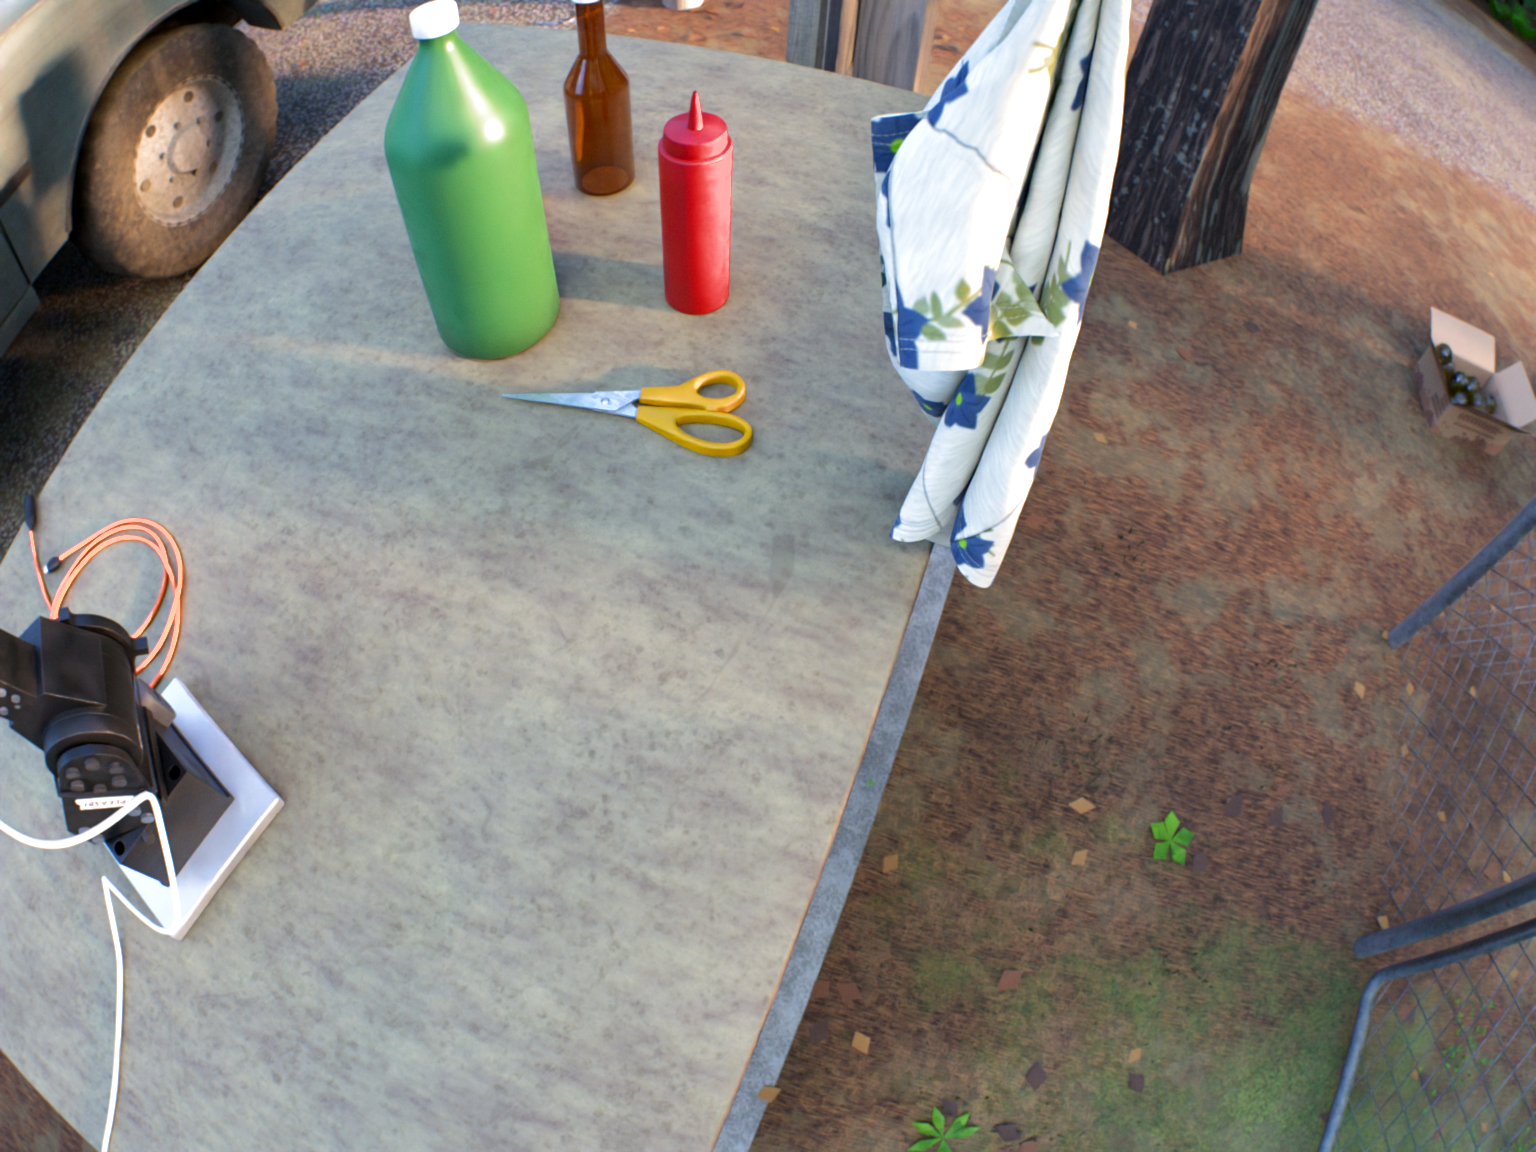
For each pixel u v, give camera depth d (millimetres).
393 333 743
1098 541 1895
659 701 601
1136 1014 1438
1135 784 1648
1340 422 2113
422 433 694
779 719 599
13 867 493
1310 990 1441
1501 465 2110
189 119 1893
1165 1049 1403
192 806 493
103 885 480
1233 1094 1350
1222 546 1906
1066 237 392
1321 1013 1416
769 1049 1405
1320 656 1787
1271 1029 1409
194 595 618
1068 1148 1318
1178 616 1819
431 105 519
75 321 2143
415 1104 465
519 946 521
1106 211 378
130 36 1457
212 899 512
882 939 1505
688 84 933
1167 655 1777
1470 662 1785
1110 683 1744
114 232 1775
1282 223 2509
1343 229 2549
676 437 687
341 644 607
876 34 1068
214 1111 438
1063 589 1837
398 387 715
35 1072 413
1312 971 1460
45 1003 446
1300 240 2477
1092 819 1615
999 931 1515
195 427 693
